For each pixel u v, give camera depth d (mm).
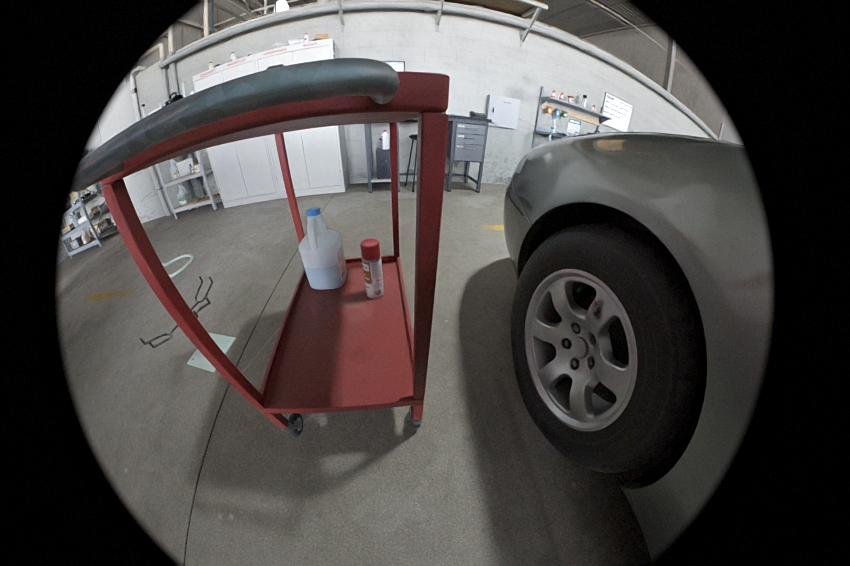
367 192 2718
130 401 569
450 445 638
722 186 142
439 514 482
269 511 441
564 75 2243
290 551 367
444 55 2130
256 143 2185
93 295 1095
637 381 315
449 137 2590
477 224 1961
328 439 637
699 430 158
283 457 574
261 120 147
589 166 388
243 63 1555
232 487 467
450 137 2548
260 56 1558
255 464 540
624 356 433
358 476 558
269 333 964
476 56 2143
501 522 453
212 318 1013
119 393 574
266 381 515
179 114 76
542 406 626
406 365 600
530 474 550
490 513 476
